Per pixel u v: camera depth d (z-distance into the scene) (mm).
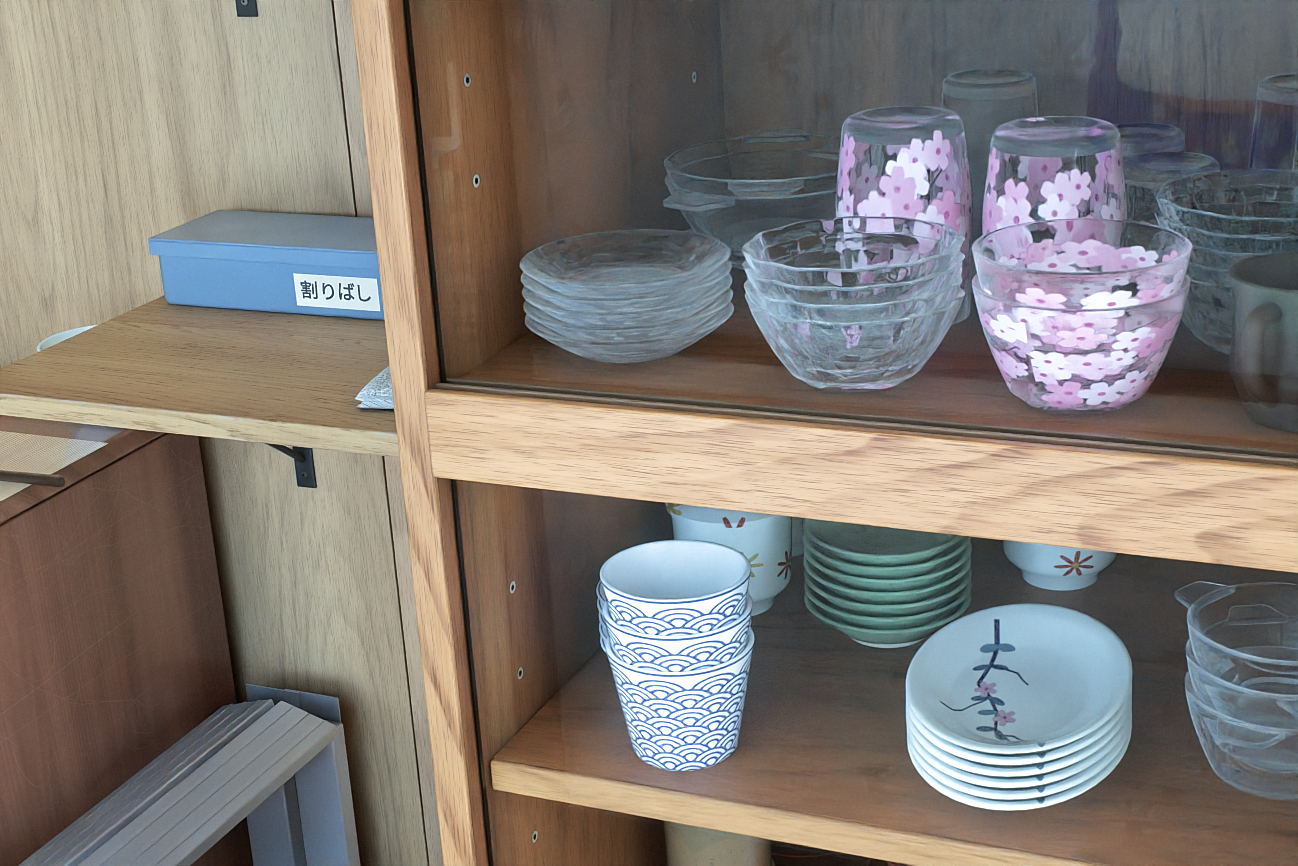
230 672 1659
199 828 1439
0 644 1395
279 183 1500
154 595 1554
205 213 1538
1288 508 803
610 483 933
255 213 1499
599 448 928
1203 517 819
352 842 1635
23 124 1582
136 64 1517
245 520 1629
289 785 1642
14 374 1318
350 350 1325
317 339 1354
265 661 1674
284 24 1450
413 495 985
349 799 1625
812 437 881
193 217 1544
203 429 1221
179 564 1580
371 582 1597
